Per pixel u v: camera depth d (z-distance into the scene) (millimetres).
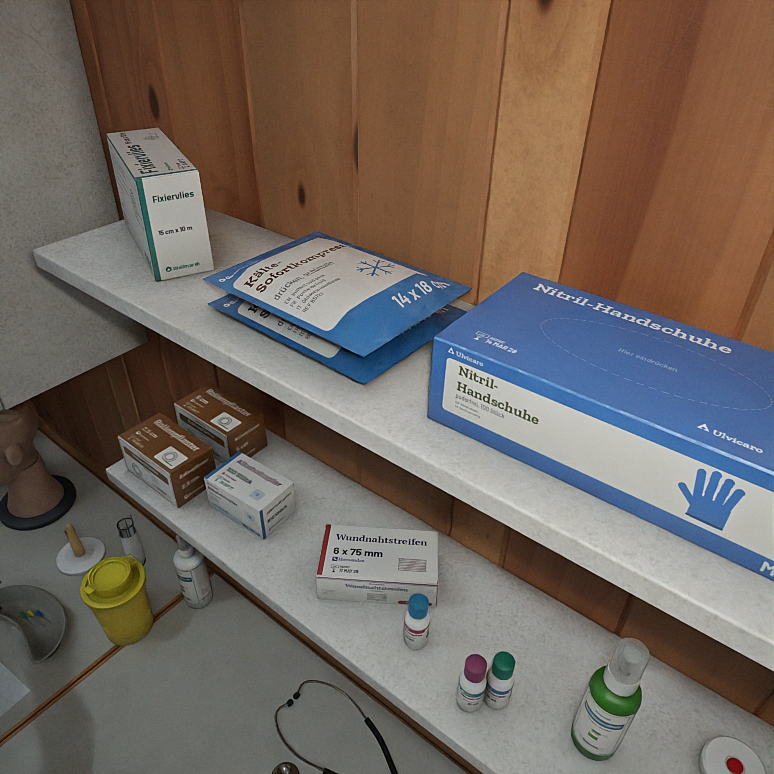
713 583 339
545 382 372
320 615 682
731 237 422
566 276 513
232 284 533
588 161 458
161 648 1185
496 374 392
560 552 376
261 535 762
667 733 585
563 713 600
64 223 858
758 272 422
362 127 572
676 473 346
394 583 673
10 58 730
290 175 658
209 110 690
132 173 566
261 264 543
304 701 1108
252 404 928
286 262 544
